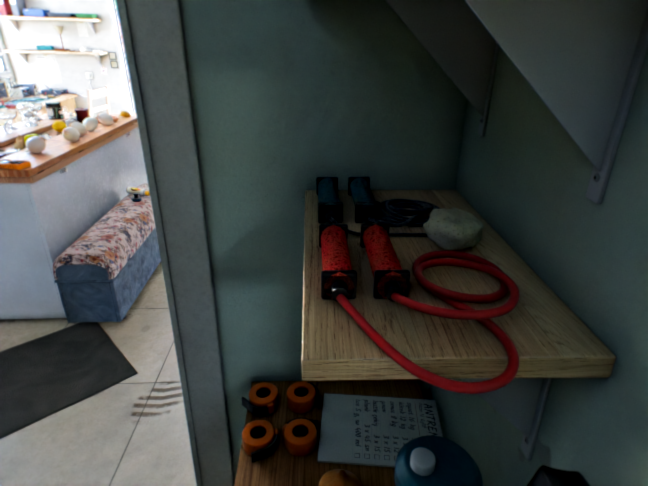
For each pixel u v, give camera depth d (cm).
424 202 66.8
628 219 34.5
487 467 62.4
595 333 38.6
